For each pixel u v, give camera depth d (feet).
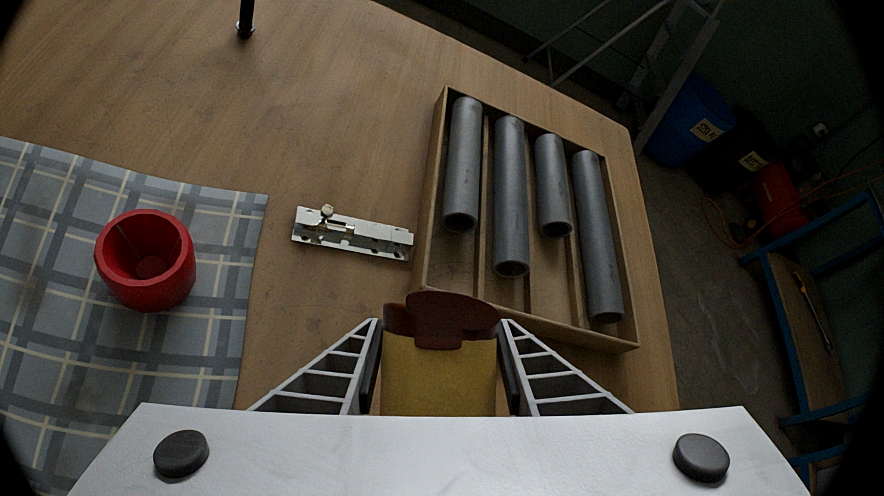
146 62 1.074
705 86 7.265
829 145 7.563
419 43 1.625
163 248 0.804
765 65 6.723
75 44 1.004
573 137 1.753
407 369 0.329
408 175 1.266
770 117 7.597
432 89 1.516
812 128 7.573
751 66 6.805
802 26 5.942
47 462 0.598
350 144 1.231
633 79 7.249
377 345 0.363
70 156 0.866
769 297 7.163
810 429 5.919
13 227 0.746
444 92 1.379
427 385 0.325
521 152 1.351
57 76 0.941
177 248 0.771
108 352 0.732
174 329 0.804
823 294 6.967
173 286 0.744
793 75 6.739
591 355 1.221
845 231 6.849
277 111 1.179
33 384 0.647
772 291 6.420
